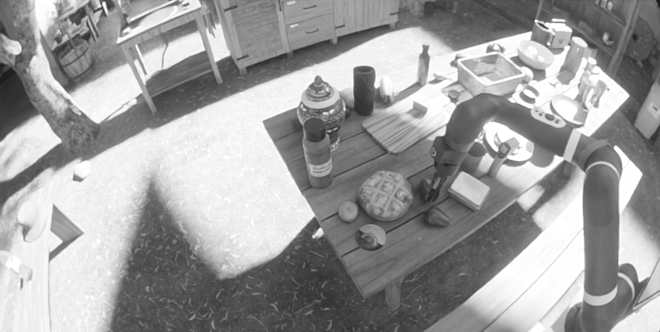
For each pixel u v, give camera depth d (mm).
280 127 1292
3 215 2027
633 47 2918
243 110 2560
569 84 1406
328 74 2783
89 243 1836
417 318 1473
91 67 3447
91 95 3089
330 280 1646
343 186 1091
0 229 1918
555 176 1928
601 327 528
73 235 1844
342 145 1207
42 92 2001
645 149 1992
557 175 1932
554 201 1802
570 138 654
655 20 2408
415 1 3329
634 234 1520
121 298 1588
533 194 1857
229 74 2925
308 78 2766
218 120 2511
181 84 2919
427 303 1517
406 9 3552
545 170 1062
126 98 2906
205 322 1515
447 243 927
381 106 1332
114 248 1812
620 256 1452
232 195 2036
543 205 1794
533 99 1318
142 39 2163
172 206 2007
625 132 2146
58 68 3161
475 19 3469
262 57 2821
